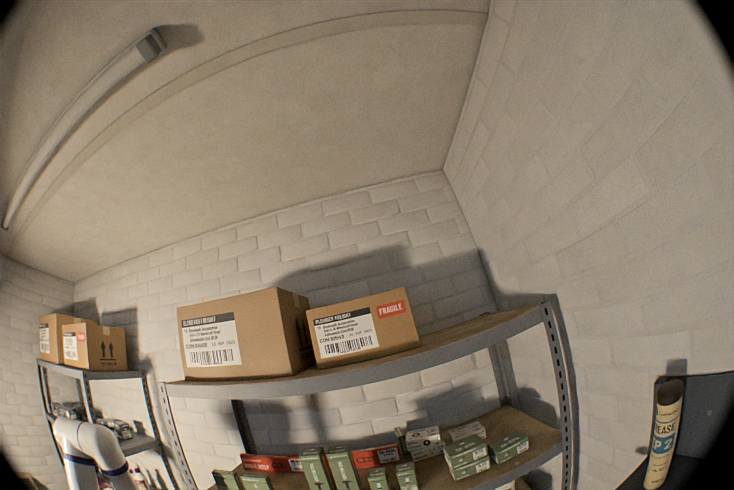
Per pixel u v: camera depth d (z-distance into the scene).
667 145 0.147
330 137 0.842
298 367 0.639
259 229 1.185
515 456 0.415
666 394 0.097
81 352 0.641
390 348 0.630
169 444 0.788
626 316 0.288
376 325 0.657
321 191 1.158
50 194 0.477
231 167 0.839
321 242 1.126
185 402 0.893
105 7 0.165
